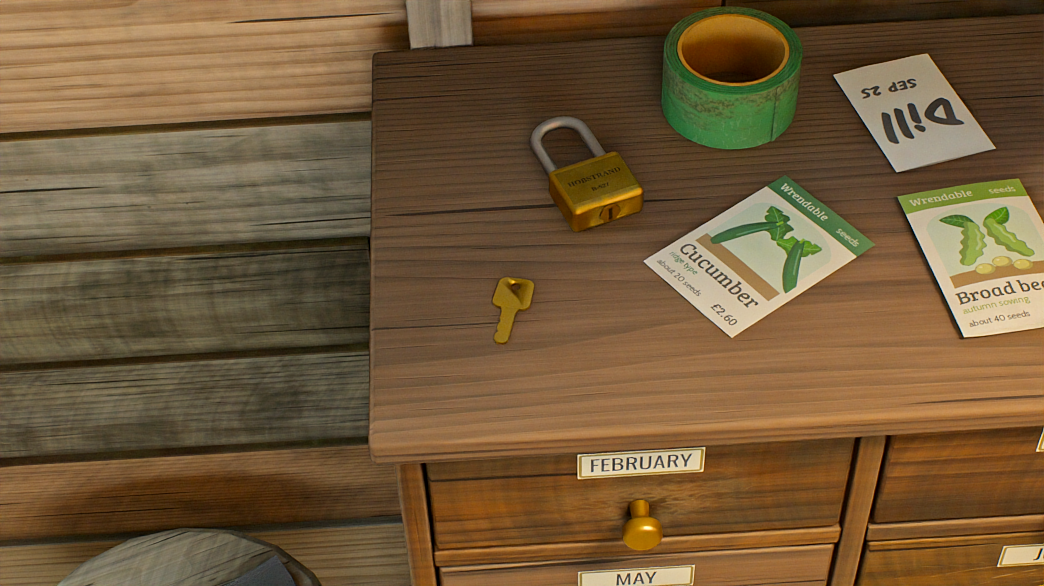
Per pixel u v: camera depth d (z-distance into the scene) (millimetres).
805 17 1234
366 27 1220
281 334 1477
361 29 1221
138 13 1198
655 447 952
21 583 1751
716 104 1064
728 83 1063
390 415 954
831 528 1047
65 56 1227
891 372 962
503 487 994
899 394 951
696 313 998
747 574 1080
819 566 1077
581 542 1046
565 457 975
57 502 1645
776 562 1071
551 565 1061
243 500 1660
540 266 1028
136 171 1316
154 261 1390
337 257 1398
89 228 1366
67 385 1507
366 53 1240
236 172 1322
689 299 1002
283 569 1466
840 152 1086
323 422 1574
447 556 1047
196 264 1396
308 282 1422
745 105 1062
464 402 959
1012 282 991
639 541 998
